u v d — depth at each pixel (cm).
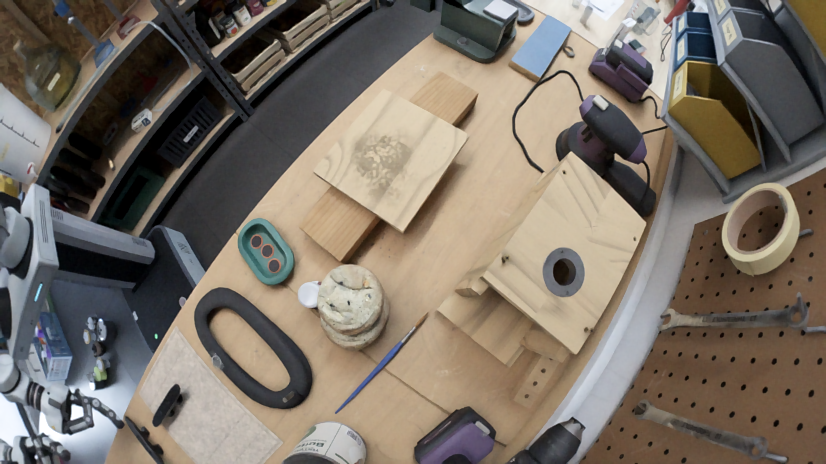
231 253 46.1
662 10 77.5
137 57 100.4
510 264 30.7
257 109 158.9
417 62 56.6
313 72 165.6
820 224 7.5
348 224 43.6
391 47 170.7
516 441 36.3
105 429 97.4
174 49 115.2
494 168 50.1
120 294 127.1
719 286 20.0
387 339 42.7
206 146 141.2
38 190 39.0
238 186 145.6
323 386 40.5
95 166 96.6
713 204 29.3
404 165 44.5
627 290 38.7
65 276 60.8
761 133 19.5
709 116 22.6
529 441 33.7
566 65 57.6
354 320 34.6
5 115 28.8
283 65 153.4
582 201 32.7
